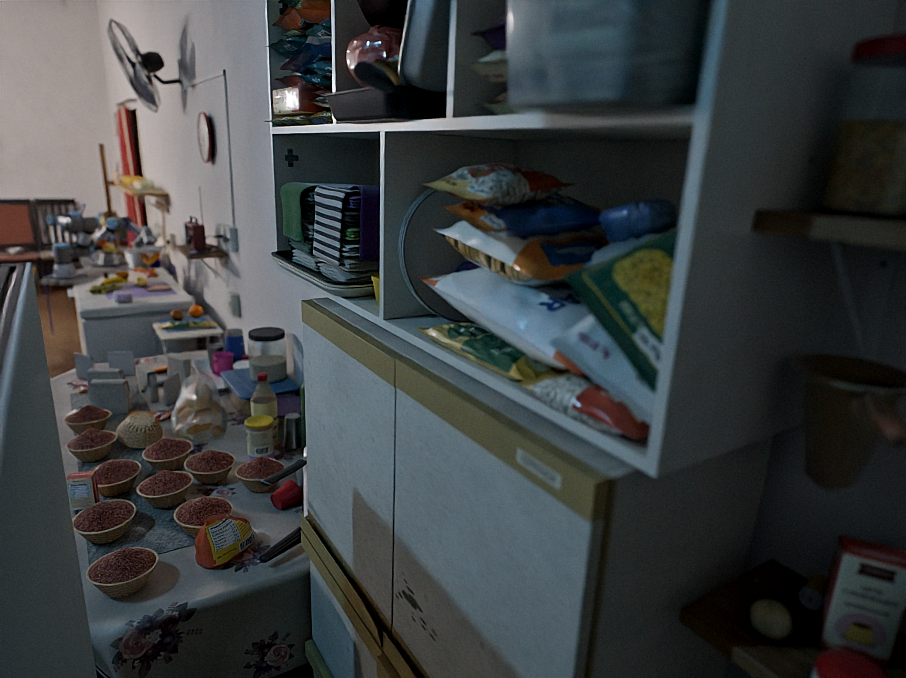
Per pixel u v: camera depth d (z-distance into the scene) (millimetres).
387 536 1060
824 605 677
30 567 422
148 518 1694
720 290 588
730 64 512
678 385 592
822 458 632
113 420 2281
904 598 620
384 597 1105
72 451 1933
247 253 2899
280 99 1406
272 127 1484
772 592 753
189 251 3167
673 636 771
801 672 634
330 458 1259
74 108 7501
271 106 1476
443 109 951
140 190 4557
